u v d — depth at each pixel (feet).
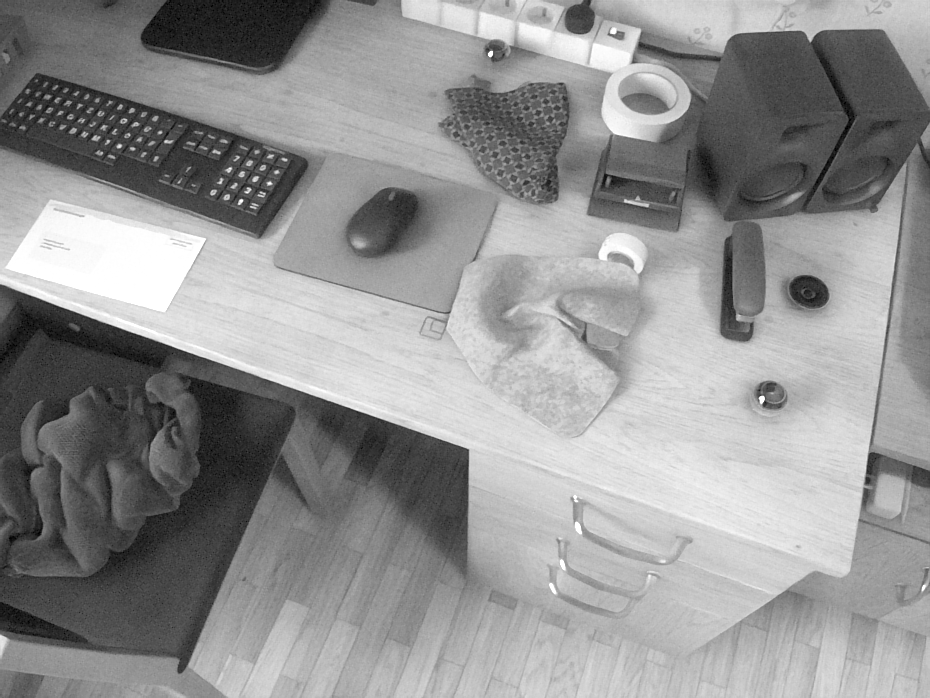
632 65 3.636
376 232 3.143
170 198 3.307
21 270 3.161
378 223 3.154
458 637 4.884
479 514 3.764
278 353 3.021
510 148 3.410
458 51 3.817
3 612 2.502
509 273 3.177
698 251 3.300
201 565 3.582
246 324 3.077
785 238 3.344
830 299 3.206
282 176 3.354
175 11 3.850
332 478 5.340
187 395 3.739
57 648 2.401
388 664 4.800
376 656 4.819
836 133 2.966
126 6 3.932
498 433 2.890
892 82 2.977
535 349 3.036
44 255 3.199
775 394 2.871
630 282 3.201
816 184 3.256
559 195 3.421
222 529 3.662
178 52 3.721
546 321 3.106
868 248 3.333
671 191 3.271
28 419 3.698
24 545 3.368
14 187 3.368
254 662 4.781
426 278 3.185
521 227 3.335
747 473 2.845
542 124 3.577
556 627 4.928
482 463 3.198
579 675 4.800
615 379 2.956
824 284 3.193
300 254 3.222
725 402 2.976
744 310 2.957
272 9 3.858
